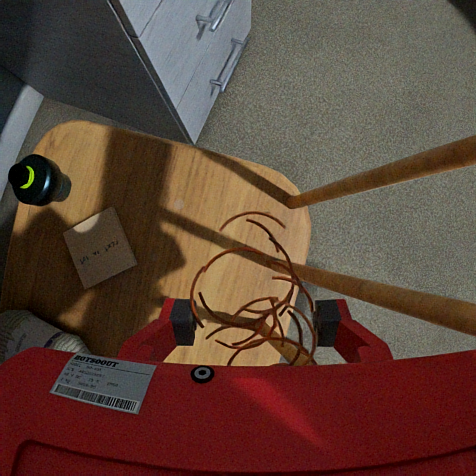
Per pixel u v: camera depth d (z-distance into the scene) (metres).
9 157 0.792
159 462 0.070
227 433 0.078
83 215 0.360
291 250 0.359
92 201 0.361
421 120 0.829
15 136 0.783
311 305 0.152
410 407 0.081
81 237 0.349
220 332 0.355
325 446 0.074
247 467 0.069
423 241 0.815
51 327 0.321
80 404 0.084
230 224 0.360
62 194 0.341
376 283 0.189
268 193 0.362
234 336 0.355
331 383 0.092
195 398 0.089
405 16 0.845
